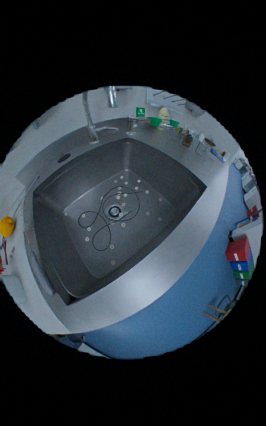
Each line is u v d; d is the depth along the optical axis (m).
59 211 0.383
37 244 0.146
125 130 0.350
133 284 0.123
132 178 0.465
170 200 0.390
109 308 0.107
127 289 0.120
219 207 0.165
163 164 0.285
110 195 0.430
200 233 0.146
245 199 1.067
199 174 0.207
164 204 0.405
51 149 0.216
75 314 0.097
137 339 0.493
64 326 0.076
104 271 0.316
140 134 0.315
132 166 0.452
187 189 0.269
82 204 0.420
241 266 0.470
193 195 0.252
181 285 0.780
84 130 0.242
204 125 0.332
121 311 0.105
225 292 0.565
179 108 0.229
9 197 0.176
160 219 0.380
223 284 0.645
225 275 0.696
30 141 0.111
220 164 0.267
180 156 0.239
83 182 0.380
